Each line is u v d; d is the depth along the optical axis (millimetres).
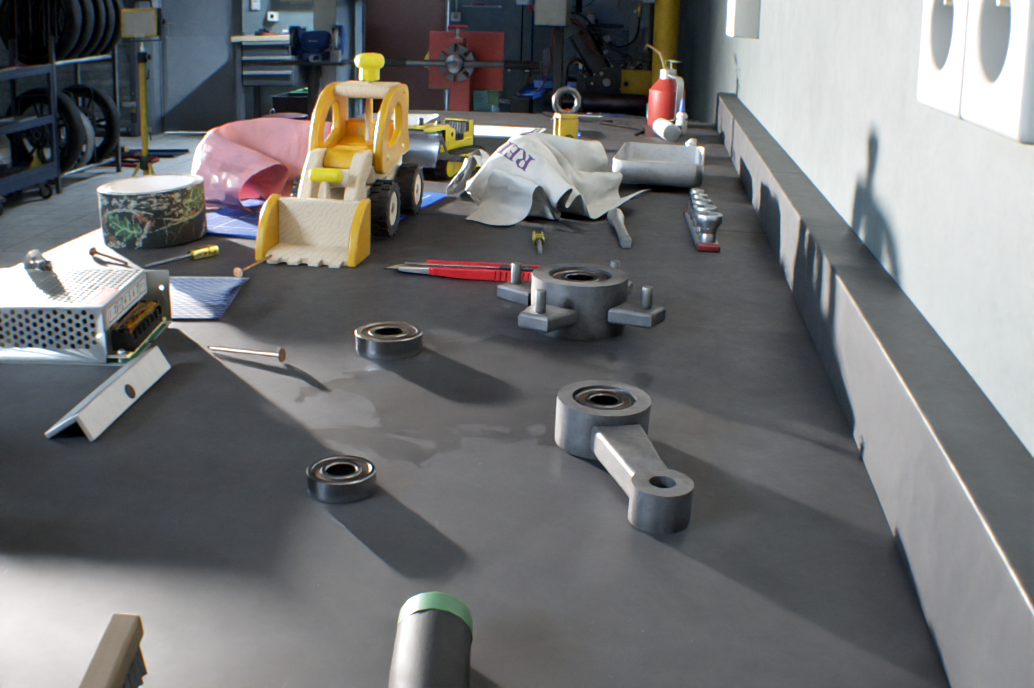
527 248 1051
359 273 941
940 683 380
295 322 797
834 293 704
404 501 521
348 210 985
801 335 803
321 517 501
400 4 6793
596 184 1244
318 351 734
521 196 1160
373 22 6853
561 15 4493
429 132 1367
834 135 955
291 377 683
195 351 727
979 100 365
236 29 9065
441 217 1188
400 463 563
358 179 1013
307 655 393
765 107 1589
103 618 406
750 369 724
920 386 491
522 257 1014
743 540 491
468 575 455
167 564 451
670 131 1919
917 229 634
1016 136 326
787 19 1335
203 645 394
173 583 436
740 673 389
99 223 5526
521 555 474
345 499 515
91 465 543
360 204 974
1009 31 364
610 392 601
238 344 744
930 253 601
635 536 493
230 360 711
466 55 3385
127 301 730
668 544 486
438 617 377
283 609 423
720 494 538
